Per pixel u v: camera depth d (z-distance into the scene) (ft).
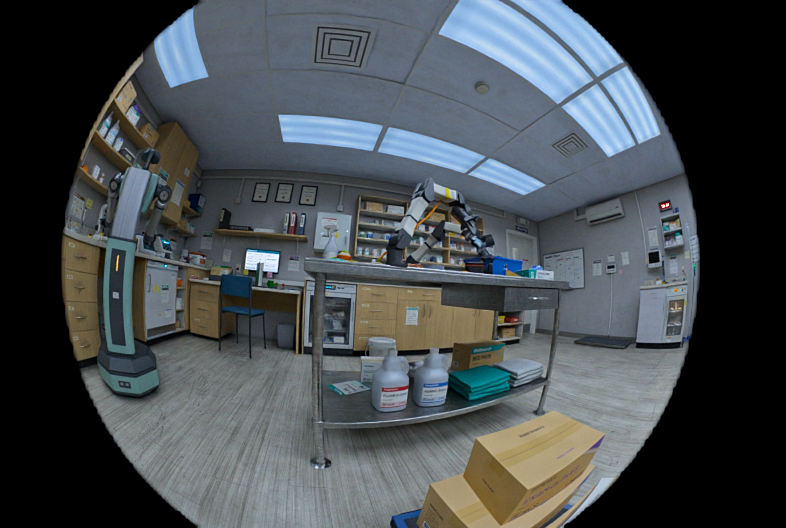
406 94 5.484
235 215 9.591
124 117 1.909
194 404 2.759
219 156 8.301
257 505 1.137
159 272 4.930
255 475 1.680
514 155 7.620
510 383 3.530
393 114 6.486
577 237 10.804
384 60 4.224
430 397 3.055
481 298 3.692
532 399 4.109
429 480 2.042
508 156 7.806
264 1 1.691
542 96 4.130
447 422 3.725
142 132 3.261
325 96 5.611
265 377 5.195
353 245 10.854
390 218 11.406
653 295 4.355
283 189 10.288
